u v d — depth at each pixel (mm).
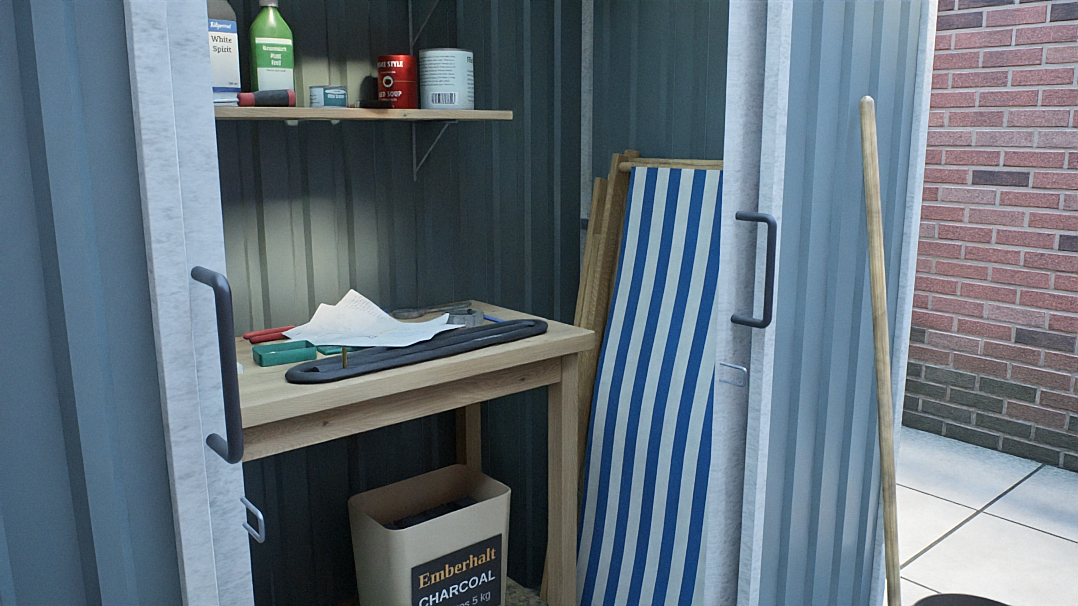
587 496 1997
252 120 1598
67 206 624
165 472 715
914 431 3466
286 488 1756
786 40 1173
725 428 1299
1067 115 2903
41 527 657
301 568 1809
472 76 1719
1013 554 2440
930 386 3428
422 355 1425
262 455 1265
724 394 1283
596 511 1973
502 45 1942
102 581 683
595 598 1956
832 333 1391
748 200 1259
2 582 636
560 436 1681
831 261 1368
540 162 2072
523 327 1638
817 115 1261
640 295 1904
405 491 1771
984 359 3243
